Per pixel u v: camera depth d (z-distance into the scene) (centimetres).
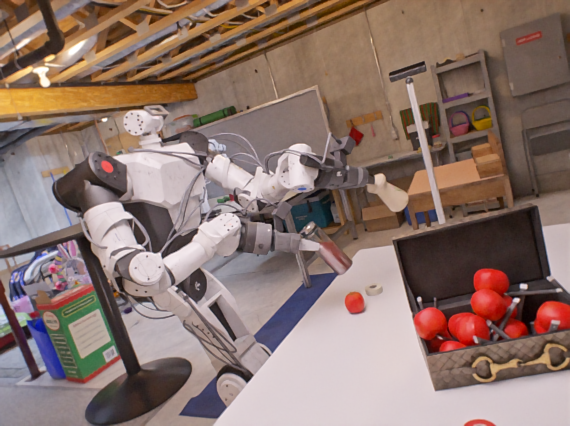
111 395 267.5
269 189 128.4
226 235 112.1
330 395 89.5
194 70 576.2
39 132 539.7
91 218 101.0
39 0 210.2
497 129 397.0
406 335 103.7
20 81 390.1
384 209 459.4
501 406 73.1
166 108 608.9
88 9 335.2
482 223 93.6
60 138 665.5
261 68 528.3
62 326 299.7
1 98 355.2
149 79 526.1
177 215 121.3
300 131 463.9
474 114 439.9
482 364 78.9
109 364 323.6
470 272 96.0
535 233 92.5
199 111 585.9
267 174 131.4
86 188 102.2
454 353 79.2
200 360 289.8
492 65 421.0
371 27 459.6
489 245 94.3
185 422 225.0
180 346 322.1
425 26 437.0
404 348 98.5
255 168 503.9
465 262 95.8
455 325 90.8
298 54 502.9
